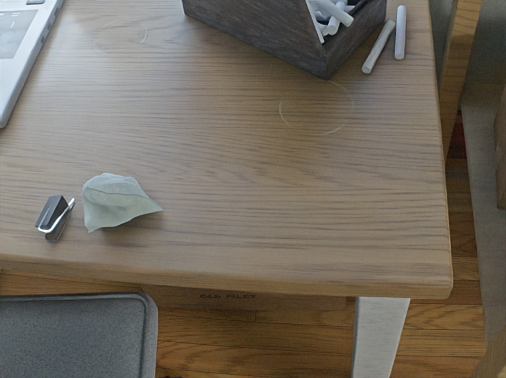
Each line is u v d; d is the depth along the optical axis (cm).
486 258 94.2
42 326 69.5
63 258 46.0
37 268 46.8
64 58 61.6
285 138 54.3
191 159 52.8
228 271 45.6
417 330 116.4
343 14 55.6
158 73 60.0
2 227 47.8
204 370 110.8
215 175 51.6
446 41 111.2
